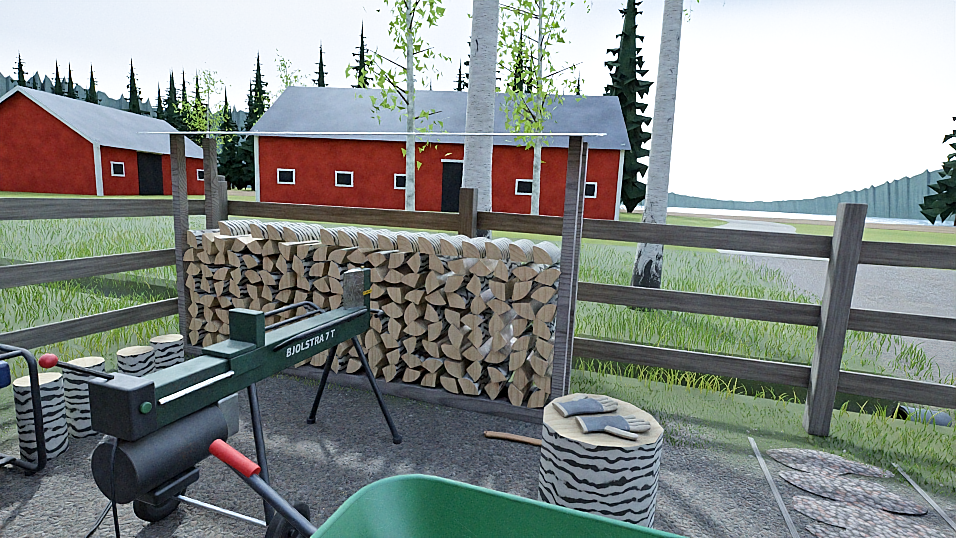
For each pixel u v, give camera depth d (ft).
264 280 9.502
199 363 4.700
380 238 8.604
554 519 2.972
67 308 13.342
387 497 3.156
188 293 10.363
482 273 8.043
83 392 6.928
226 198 11.823
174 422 4.396
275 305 9.511
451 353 8.424
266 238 9.513
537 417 8.069
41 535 5.083
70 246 23.768
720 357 8.740
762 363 8.532
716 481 6.652
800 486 6.582
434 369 8.553
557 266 7.907
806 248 8.087
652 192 16.381
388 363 9.361
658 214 16.377
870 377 8.038
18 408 6.234
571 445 4.893
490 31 14.327
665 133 16.043
